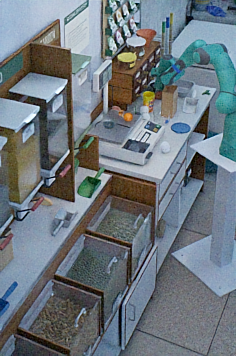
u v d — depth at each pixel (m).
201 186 4.887
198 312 3.926
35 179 3.141
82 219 3.501
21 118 2.926
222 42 5.375
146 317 3.920
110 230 3.657
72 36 3.831
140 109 4.293
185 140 4.021
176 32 5.750
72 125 3.391
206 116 4.688
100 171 3.765
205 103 4.406
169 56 4.248
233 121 3.775
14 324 2.973
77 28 3.874
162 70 4.295
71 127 3.393
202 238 4.507
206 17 5.834
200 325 3.837
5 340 2.917
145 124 4.051
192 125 4.165
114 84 4.322
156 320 3.894
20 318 3.021
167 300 4.028
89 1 3.974
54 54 3.259
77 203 3.595
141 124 4.043
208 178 5.114
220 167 3.964
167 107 4.240
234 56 5.122
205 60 3.820
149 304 4.009
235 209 4.065
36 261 3.207
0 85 3.106
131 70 4.267
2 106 3.039
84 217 3.540
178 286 4.125
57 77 3.308
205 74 5.120
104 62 4.045
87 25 3.999
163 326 3.850
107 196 3.820
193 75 5.178
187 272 4.228
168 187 3.925
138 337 3.791
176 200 4.374
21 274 3.134
